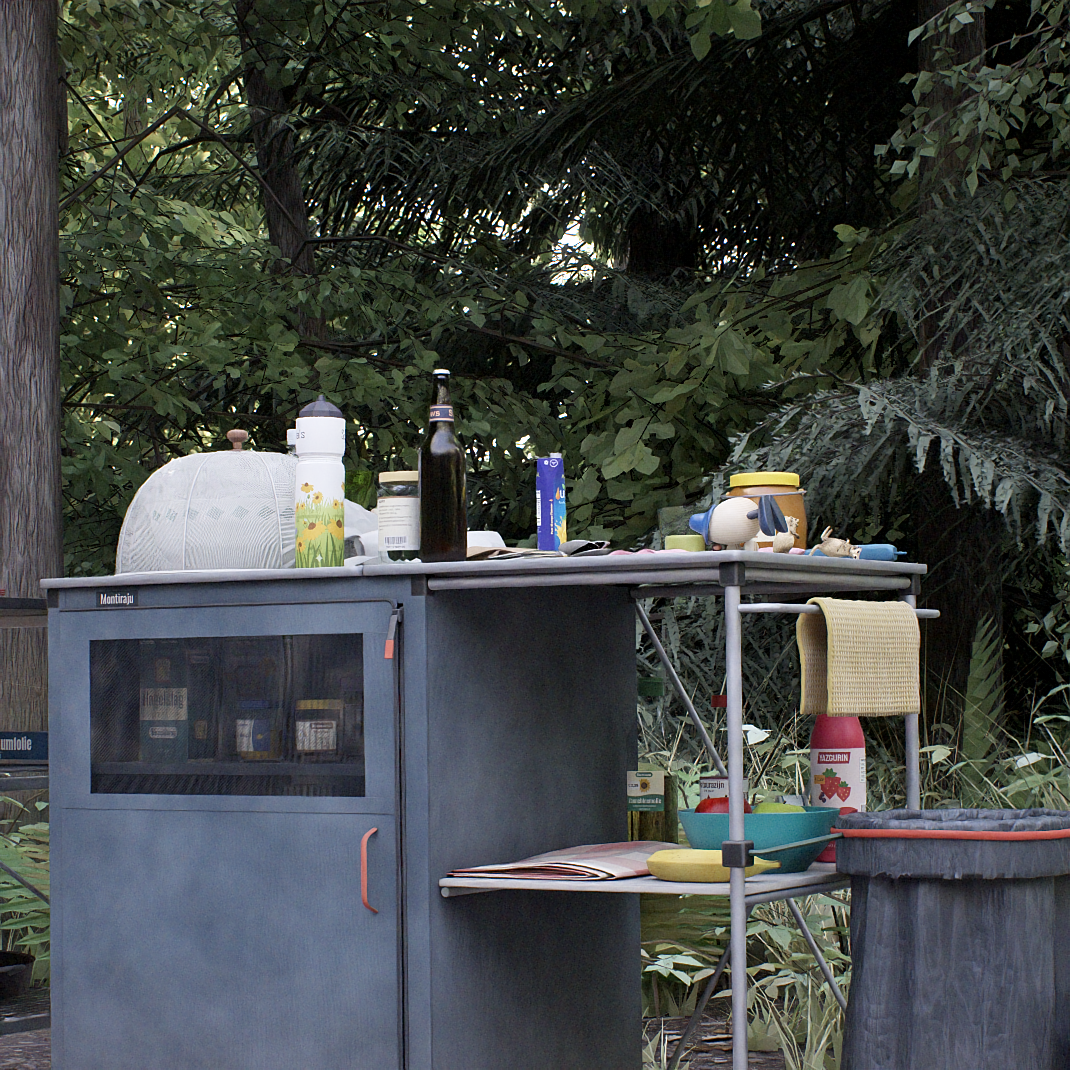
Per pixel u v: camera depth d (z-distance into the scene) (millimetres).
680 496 8894
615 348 9461
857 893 3164
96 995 3501
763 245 12339
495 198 12217
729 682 3050
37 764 3912
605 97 8632
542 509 3695
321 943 3318
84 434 8969
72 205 13448
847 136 9121
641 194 11711
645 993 5461
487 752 3374
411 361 10713
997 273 7167
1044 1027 3054
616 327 10606
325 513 3398
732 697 3047
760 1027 4997
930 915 3055
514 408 8668
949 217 7477
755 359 9851
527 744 3459
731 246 12434
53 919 3550
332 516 3402
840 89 8782
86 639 3533
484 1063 3349
